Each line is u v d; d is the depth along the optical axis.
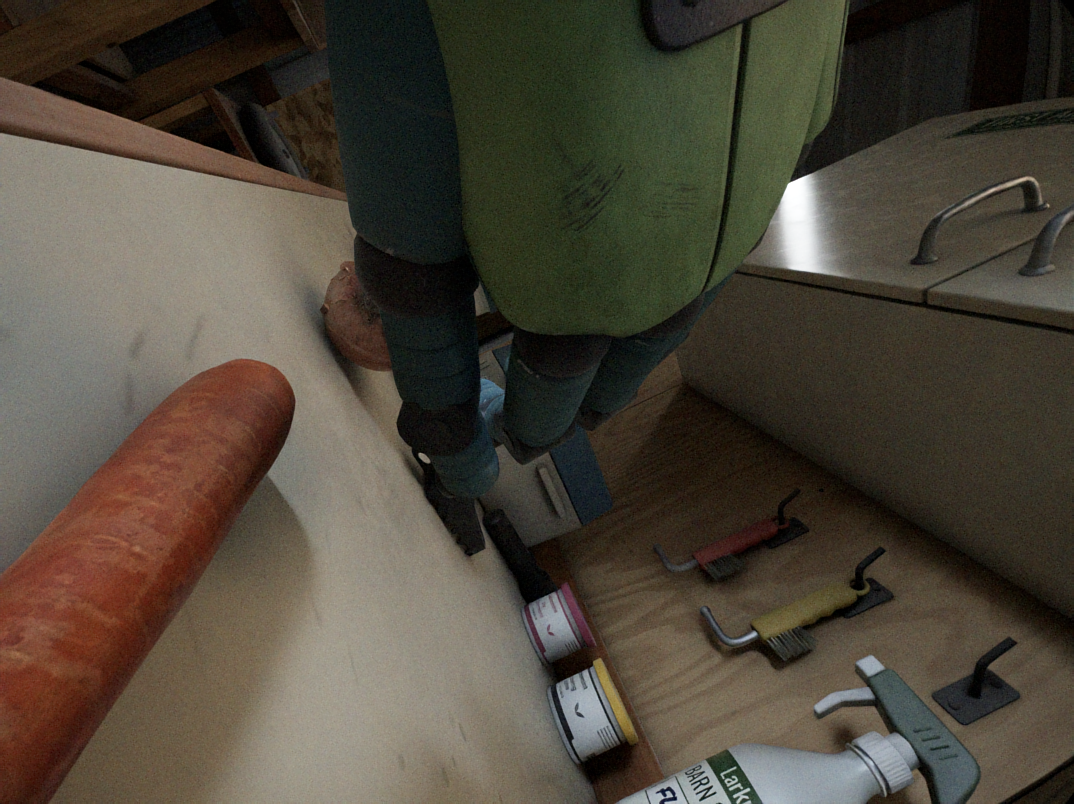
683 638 0.569
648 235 0.062
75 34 1.225
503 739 0.265
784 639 0.503
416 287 0.076
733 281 0.704
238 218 0.242
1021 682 0.416
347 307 0.273
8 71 1.225
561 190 0.055
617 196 0.057
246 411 0.106
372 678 0.160
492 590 0.438
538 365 0.080
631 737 0.421
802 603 0.518
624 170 0.055
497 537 0.576
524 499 0.639
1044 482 0.406
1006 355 0.388
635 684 0.545
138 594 0.064
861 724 0.436
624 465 0.895
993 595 0.482
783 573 0.589
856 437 0.603
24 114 0.123
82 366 0.103
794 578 0.578
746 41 0.052
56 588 0.058
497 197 0.058
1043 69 1.266
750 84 0.056
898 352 0.486
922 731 0.331
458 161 0.058
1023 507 0.434
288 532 0.152
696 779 0.337
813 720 0.452
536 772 0.298
